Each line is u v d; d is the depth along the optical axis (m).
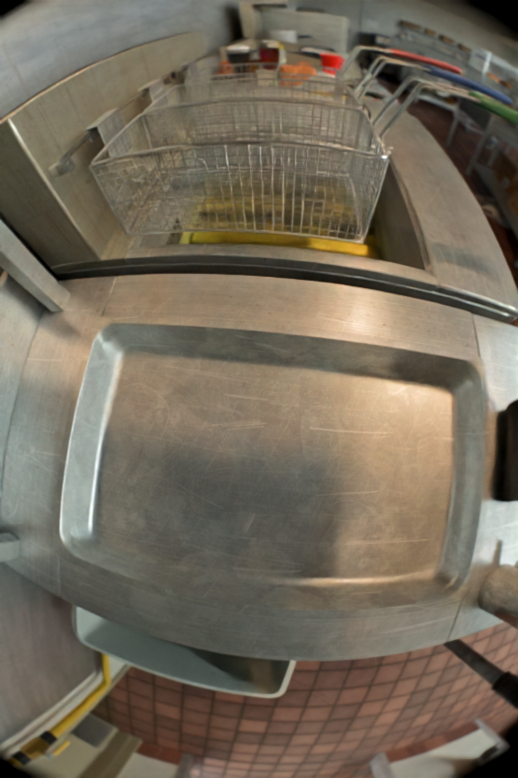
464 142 1.993
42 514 0.288
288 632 0.236
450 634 0.205
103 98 0.223
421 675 0.746
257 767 0.545
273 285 0.350
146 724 0.720
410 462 0.334
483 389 0.290
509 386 0.290
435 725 0.511
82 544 0.298
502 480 0.258
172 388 0.385
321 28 0.902
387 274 0.333
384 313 0.330
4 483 0.301
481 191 1.637
